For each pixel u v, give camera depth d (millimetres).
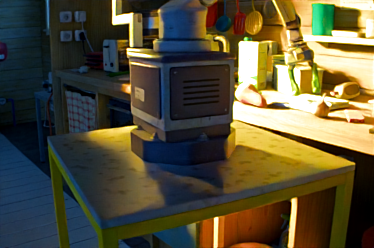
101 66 2389
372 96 1477
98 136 1042
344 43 1547
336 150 1222
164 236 1747
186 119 806
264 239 1788
